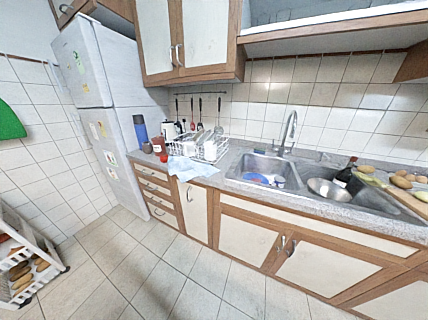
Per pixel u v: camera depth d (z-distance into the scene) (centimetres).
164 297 70.5
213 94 100.6
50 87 77.1
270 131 93.2
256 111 91.8
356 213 38.2
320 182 69.0
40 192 81.1
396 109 57.6
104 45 61.4
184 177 63.6
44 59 71.8
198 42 61.2
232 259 85.6
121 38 68.1
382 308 48.0
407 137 59.5
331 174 71.5
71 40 58.4
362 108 64.0
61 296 66.2
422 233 30.4
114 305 65.2
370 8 33.5
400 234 32.1
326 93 68.8
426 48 41.8
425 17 29.8
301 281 64.5
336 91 66.3
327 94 68.8
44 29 68.8
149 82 85.7
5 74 60.0
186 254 96.2
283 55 70.0
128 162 91.0
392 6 31.5
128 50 73.6
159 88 104.8
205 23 56.1
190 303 68.6
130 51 74.9
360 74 58.9
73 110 91.4
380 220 35.2
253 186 54.0
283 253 60.2
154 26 67.2
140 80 86.5
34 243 63.8
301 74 70.6
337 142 76.0
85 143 97.5
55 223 91.0
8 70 60.6
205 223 80.5
